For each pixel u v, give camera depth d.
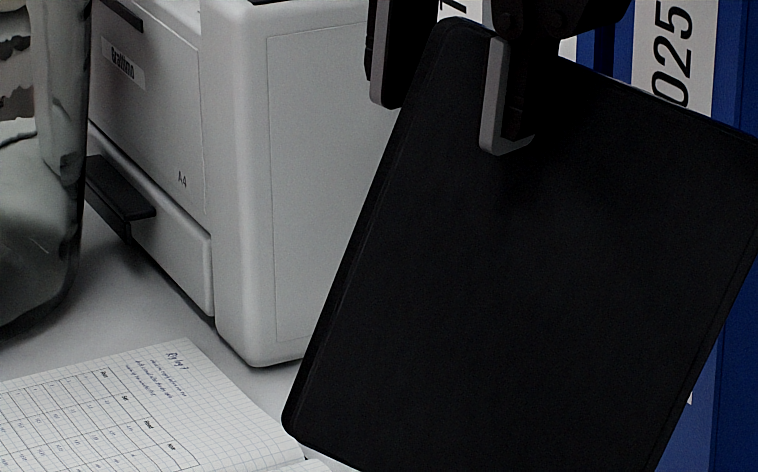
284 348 0.985
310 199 0.957
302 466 0.880
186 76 0.985
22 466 0.891
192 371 0.980
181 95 0.998
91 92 1.150
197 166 0.996
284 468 0.879
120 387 0.964
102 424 0.929
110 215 1.085
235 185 0.946
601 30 0.726
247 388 0.976
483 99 0.556
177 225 1.040
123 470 0.881
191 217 1.037
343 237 0.975
